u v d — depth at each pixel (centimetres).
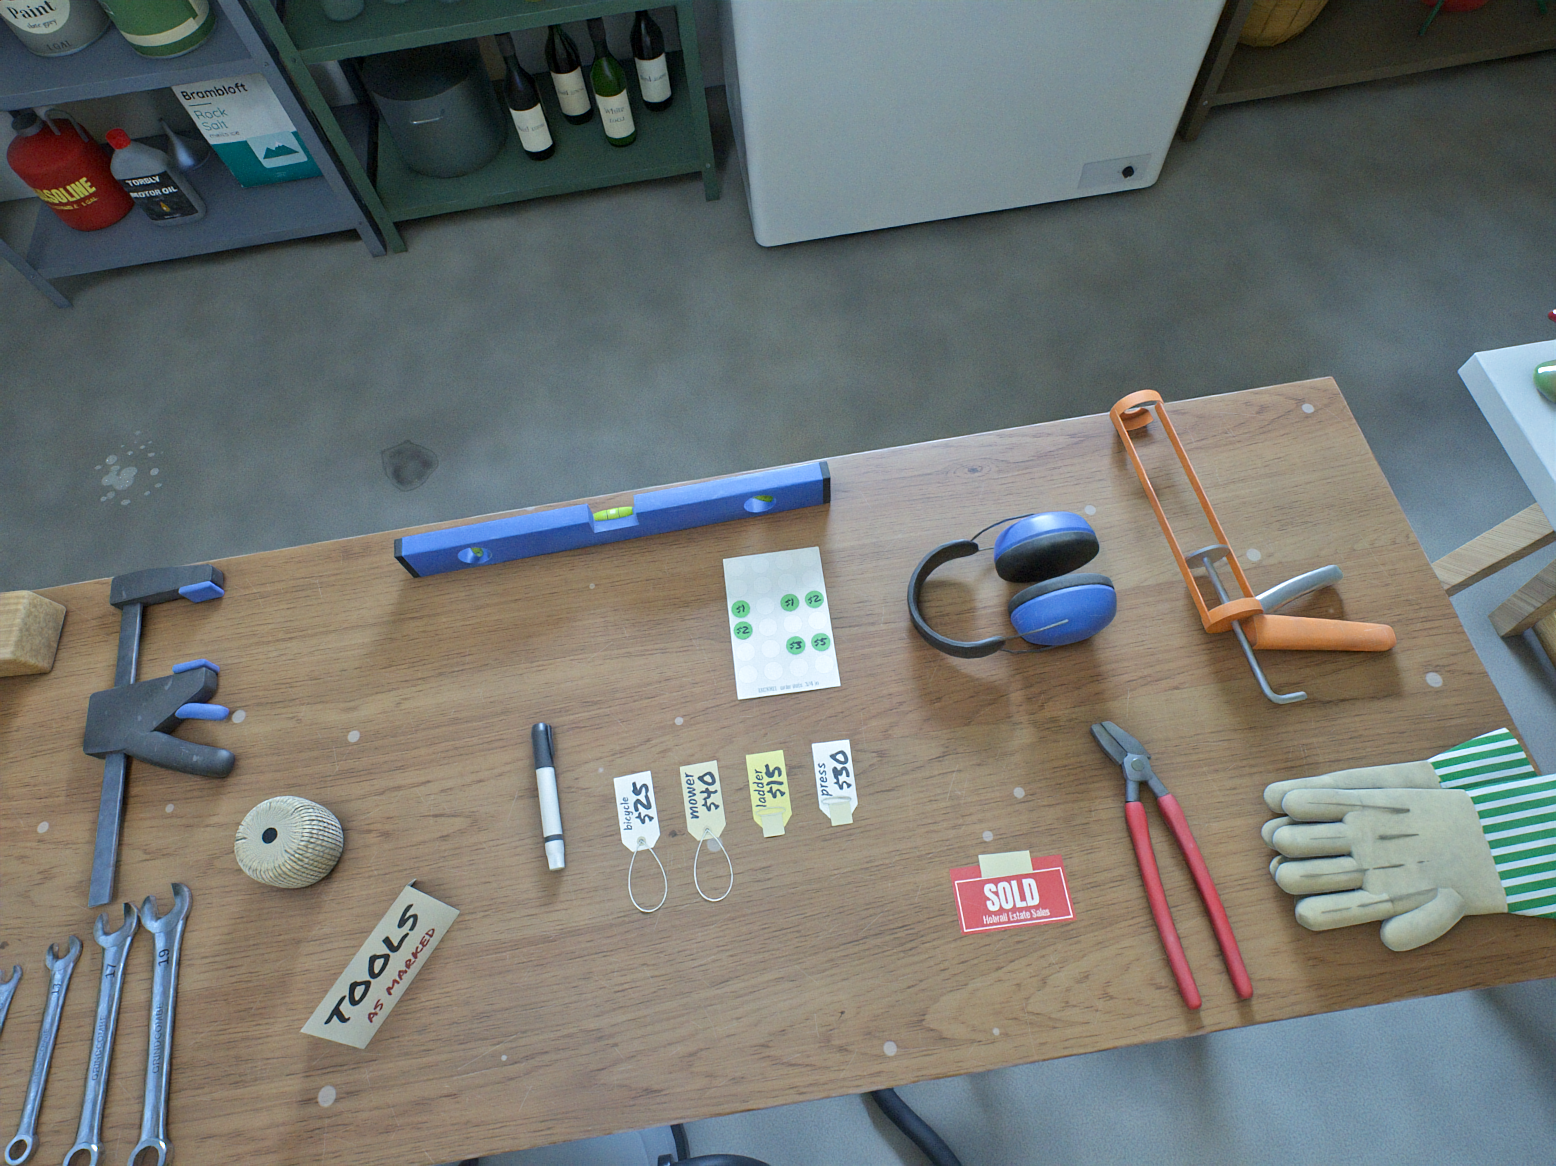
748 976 81.0
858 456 103.2
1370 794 81.2
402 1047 80.4
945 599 95.1
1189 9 172.4
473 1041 80.2
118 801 90.2
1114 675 90.4
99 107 222.7
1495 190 208.8
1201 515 97.2
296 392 206.8
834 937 81.9
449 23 177.4
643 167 213.2
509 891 85.5
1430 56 211.8
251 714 94.8
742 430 194.2
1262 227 208.7
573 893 85.0
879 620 94.6
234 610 100.2
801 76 173.2
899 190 201.1
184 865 88.5
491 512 189.7
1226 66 204.5
